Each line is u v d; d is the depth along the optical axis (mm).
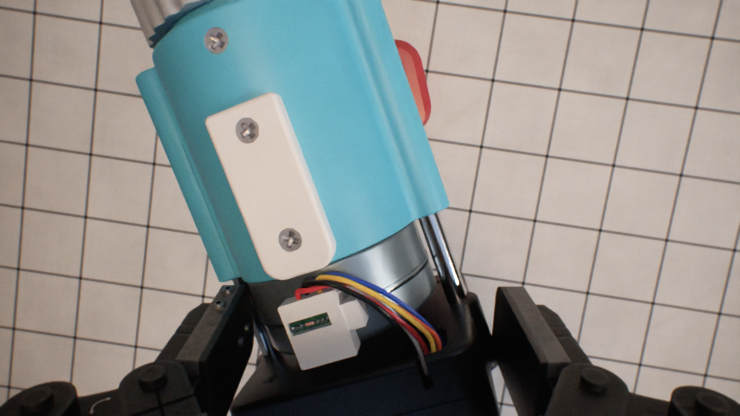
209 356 105
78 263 417
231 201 120
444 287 138
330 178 115
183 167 139
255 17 110
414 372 112
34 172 410
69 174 409
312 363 116
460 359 110
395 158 130
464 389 111
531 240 400
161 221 410
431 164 131
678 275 399
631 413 94
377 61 126
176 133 137
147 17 120
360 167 119
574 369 98
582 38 382
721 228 393
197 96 115
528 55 385
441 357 111
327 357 115
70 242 415
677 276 399
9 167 410
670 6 377
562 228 398
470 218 400
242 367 131
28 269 419
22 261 418
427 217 134
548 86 386
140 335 421
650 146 388
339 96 118
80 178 409
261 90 111
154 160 405
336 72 118
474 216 400
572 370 98
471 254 403
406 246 127
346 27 125
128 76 398
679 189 391
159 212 409
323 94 115
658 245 397
